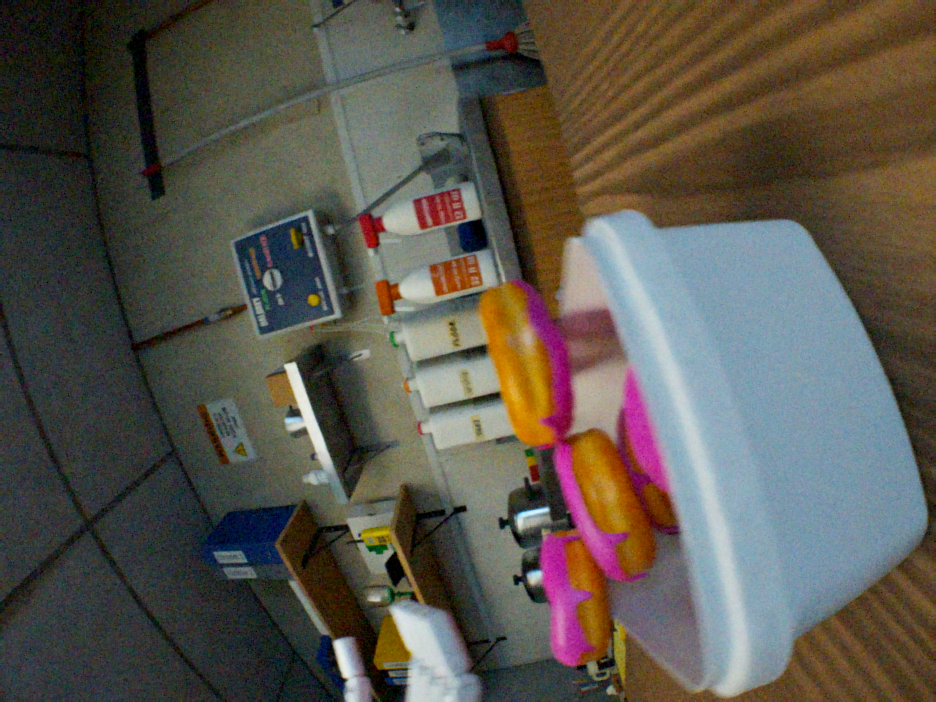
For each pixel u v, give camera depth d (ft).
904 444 0.296
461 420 3.633
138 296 4.151
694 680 0.308
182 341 4.289
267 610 5.411
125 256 4.022
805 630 0.264
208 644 3.936
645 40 0.666
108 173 3.745
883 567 0.258
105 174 3.746
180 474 4.627
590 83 1.035
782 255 0.414
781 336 0.370
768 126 0.445
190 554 4.304
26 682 1.551
